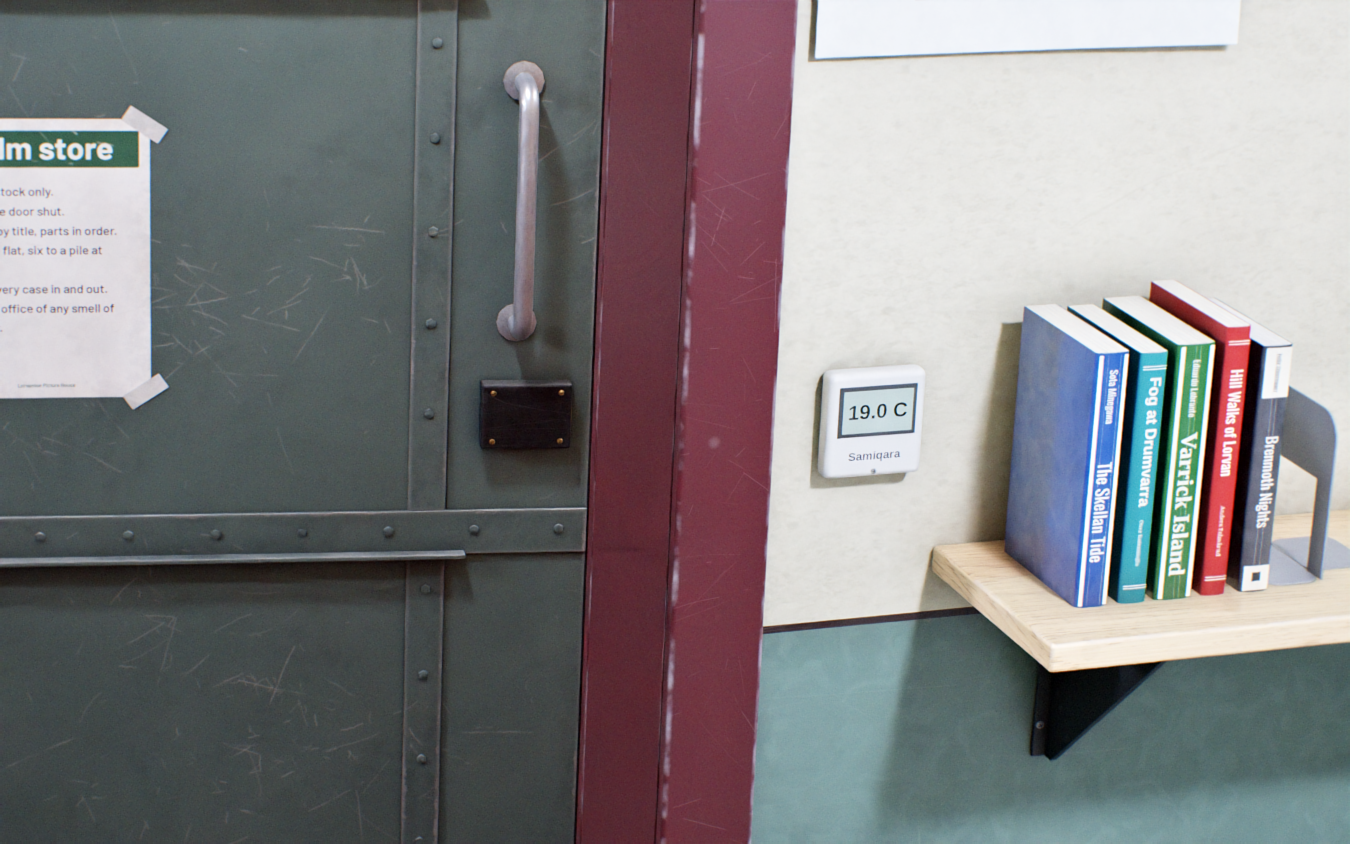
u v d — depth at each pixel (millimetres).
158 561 3721
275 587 3772
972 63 2338
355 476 3745
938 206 2365
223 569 3756
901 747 2496
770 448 2367
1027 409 2390
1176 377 2314
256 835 3866
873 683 2471
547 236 3690
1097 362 2290
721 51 2260
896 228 2360
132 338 3655
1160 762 2576
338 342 3692
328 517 3751
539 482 3781
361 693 3829
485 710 3859
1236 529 2382
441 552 3778
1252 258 2461
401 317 3694
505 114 3639
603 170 2447
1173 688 2558
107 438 3687
